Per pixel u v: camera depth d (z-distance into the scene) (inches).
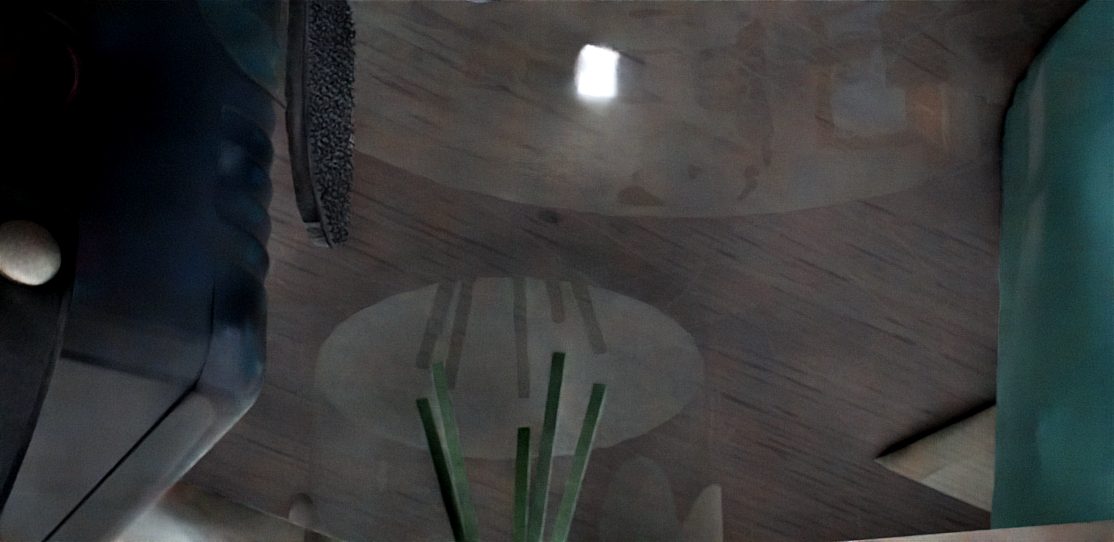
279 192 23.65
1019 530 3.55
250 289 19.10
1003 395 21.47
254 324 19.03
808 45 22.03
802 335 25.56
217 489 27.87
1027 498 20.32
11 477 18.31
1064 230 20.85
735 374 26.12
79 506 20.12
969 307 25.18
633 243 24.31
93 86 19.15
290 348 25.70
